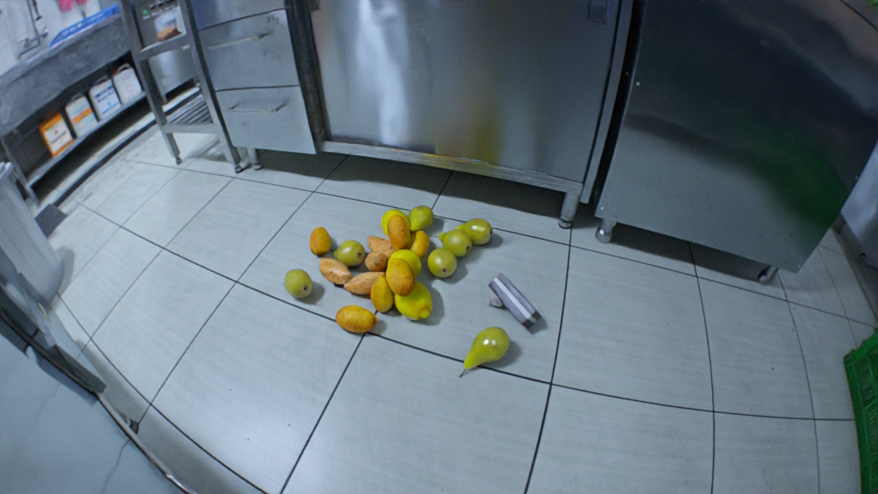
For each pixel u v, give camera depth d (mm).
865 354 391
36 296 475
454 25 646
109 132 1985
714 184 609
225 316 758
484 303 772
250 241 943
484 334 647
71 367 385
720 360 601
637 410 561
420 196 1051
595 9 529
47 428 159
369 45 758
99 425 301
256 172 1212
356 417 595
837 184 419
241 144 1089
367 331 732
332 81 864
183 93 2288
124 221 1066
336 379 652
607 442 526
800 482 329
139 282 836
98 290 811
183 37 822
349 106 906
